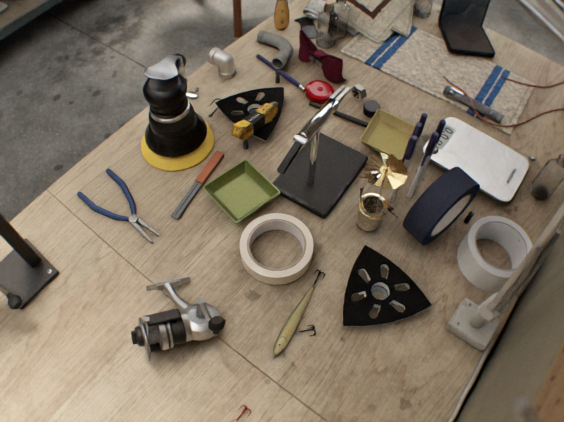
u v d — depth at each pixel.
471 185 0.589
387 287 0.623
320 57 0.830
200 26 2.128
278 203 0.708
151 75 0.630
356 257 0.661
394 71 0.866
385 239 0.676
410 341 0.595
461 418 0.524
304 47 0.850
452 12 0.936
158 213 0.697
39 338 0.589
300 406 0.551
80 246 0.665
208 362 0.579
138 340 0.539
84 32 2.126
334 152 0.744
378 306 0.610
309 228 0.685
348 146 0.769
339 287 0.636
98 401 0.548
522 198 0.718
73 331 0.596
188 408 0.548
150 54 2.018
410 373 0.573
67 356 0.577
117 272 0.644
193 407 0.549
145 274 0.643
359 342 0.595
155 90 0.644
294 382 0.567
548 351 0.392
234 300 0.625
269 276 0.616
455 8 0.927
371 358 0.584
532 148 0.776
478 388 0.545
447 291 0.633
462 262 0.640
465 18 0.945
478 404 0.498
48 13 2.236
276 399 0.556
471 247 0.615
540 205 0.711
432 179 0.735
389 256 0.662
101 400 0.549
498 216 0.641
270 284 0.638
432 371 0.574
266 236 0.677
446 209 0.578
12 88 1.920
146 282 0.637
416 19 0.970
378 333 0.601
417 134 0.609
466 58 0.897
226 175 0.715
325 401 0.555
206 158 0.753
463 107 0.819
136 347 0.587
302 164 0.730
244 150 0.762
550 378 0.288
